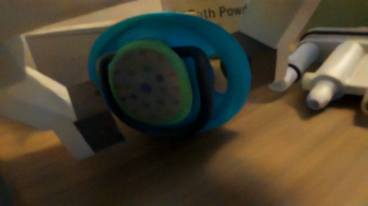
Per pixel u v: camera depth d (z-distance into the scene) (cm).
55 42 16.3
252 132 9.3
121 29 8.4
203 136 9.4
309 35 14.9
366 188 5.9
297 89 12.6
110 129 7.3
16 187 7.7
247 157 7.9
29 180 8.0
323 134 8.5
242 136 9.1
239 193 6.4
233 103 8.4
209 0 19.0
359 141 7.8
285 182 6.6
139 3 32.8
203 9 19.3
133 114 8.5
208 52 8.1
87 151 7.5
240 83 8.1
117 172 7.9
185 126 9.0
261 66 8.4
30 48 19.7
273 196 6.2
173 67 7.4
